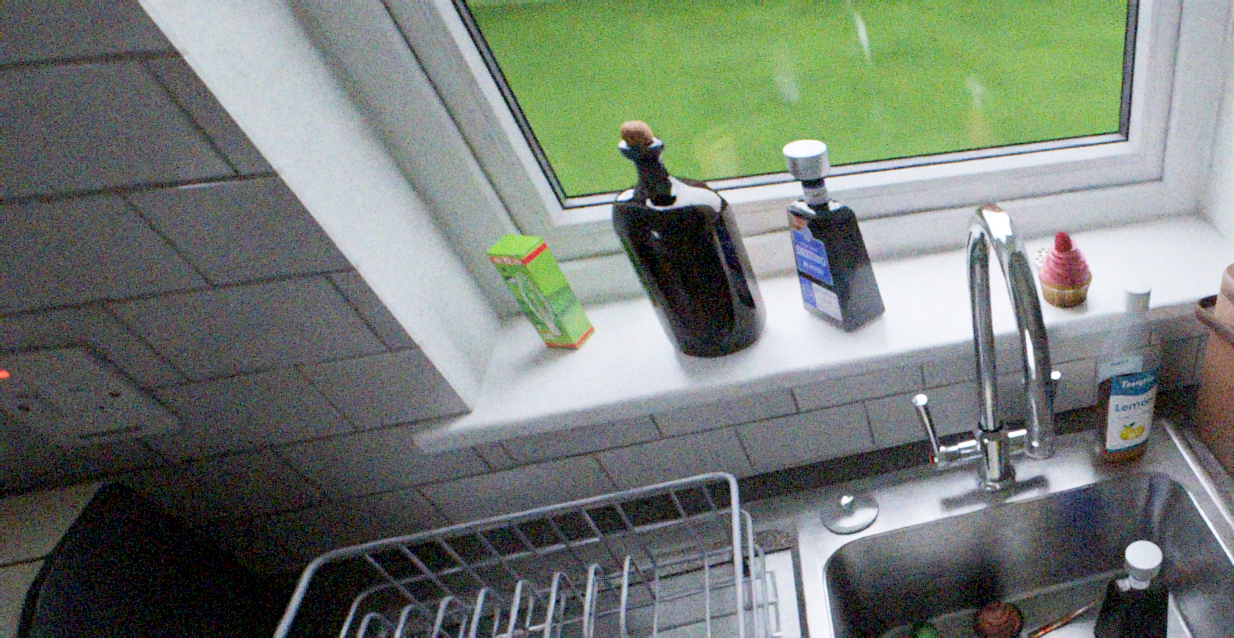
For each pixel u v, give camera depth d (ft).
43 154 1.542
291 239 1.788
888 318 2.641
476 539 2.554
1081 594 3.111
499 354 2.466
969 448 2.594
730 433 2.624
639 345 2.510
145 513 1.936
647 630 2.311
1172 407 3.092
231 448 2.107
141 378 1.904
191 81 1.533
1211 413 2.810
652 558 2.360
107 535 1.829
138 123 1.553
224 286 1.815
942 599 2.952
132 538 1.887
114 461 2.032
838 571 2.572
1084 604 3.076
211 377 1.955
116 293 1.756
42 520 1.791
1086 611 3.052
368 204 1.997
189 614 1.984
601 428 2.442
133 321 1.808
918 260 2.929
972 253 1.996
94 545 1.794
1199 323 2.962
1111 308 2.703
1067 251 2.582
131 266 1.727
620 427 2.463
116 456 2.024
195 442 2.063
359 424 2.174
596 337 2.540
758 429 2.650
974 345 2.283
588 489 2.605
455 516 2.512
